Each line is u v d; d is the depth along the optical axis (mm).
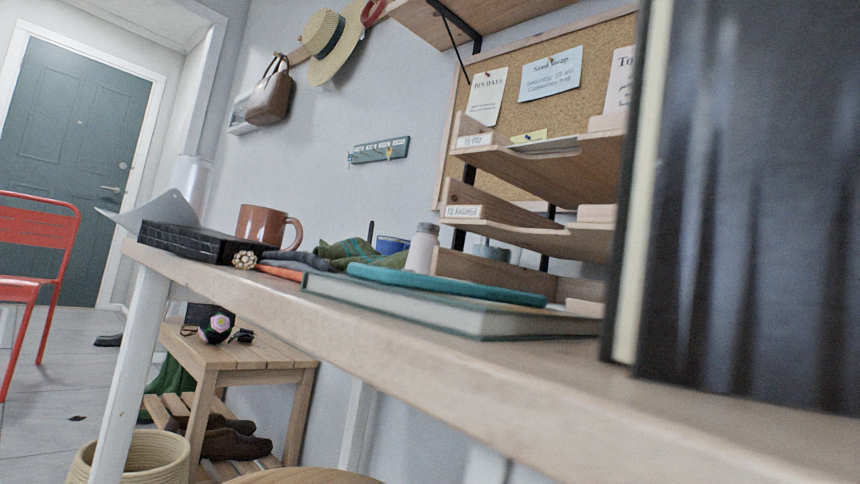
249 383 1160
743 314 166
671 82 177
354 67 1533
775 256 168
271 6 2376
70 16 3333
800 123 175
